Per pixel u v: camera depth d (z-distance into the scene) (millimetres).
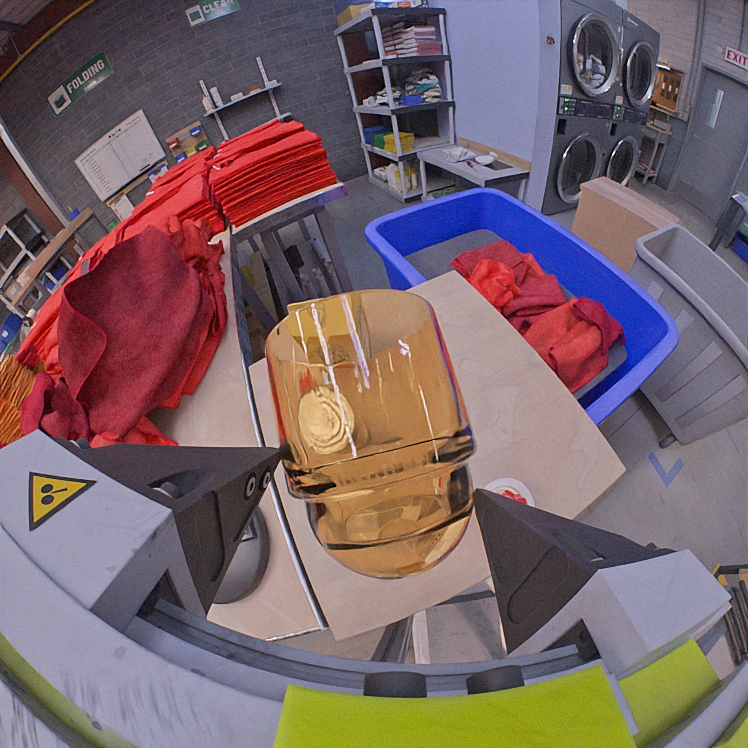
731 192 1261
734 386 492
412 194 2408
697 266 748
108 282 354
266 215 823
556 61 880
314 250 1988
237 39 1268
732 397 508
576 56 803
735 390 490
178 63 1205
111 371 354
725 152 1064
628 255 1229
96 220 1223
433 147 2057
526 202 1819
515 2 616
